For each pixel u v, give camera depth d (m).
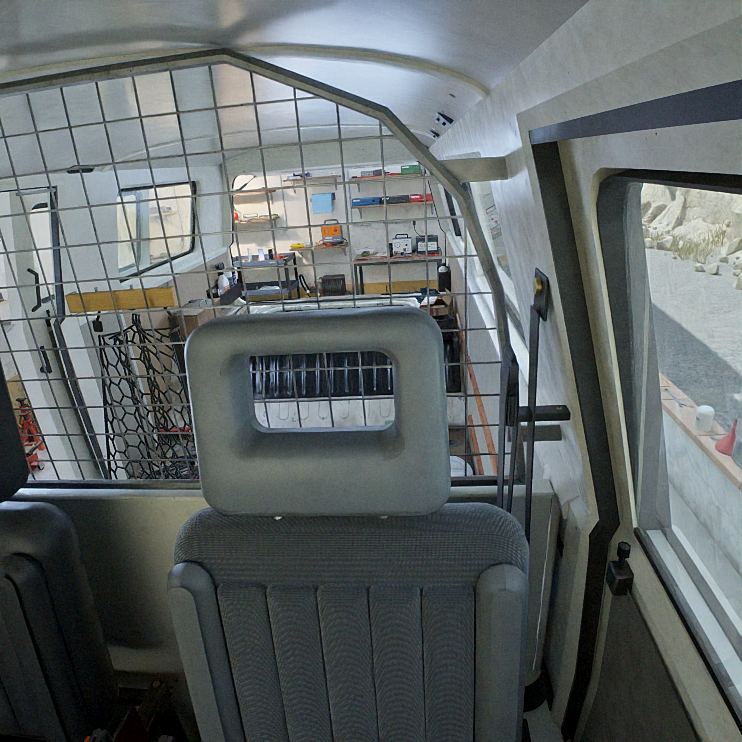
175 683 1.035
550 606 1.337
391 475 0.533
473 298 1.857
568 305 0.519
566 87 0.307
